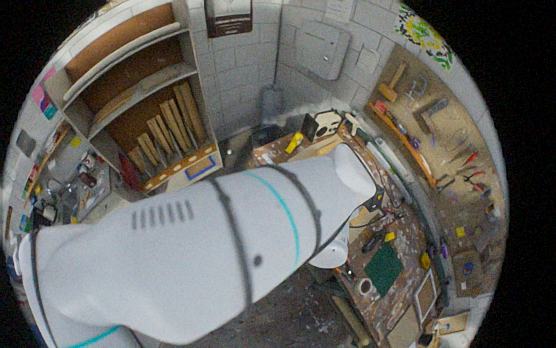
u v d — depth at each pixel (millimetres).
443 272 634
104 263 54
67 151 702
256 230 94
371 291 722
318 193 138
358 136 1086
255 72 1357
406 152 750
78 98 449
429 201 721
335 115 926
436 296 607
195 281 69
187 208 84
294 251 112
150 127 1235
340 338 1315
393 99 584
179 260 68
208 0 402
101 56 353
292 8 577
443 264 645
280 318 1437
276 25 842
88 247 57
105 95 664
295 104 1579
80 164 854
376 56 496
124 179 1099
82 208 844
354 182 183
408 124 621
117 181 1059
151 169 1449
